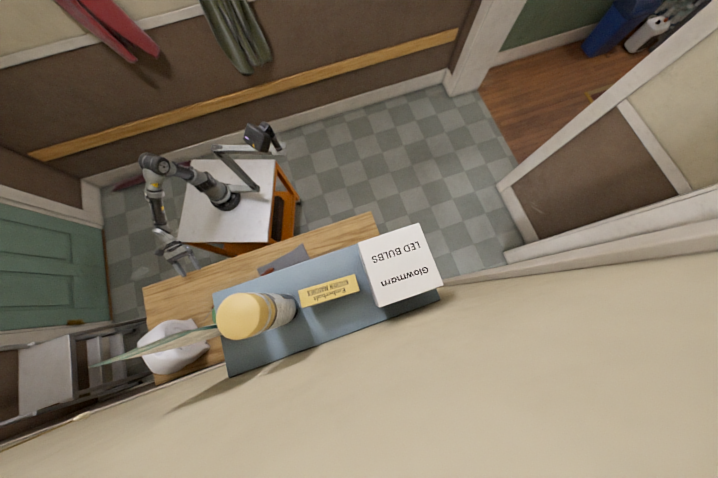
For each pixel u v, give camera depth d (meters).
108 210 2.131
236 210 1.407
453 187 2.140
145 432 0.282
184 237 1.374
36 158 1.750
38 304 1.520
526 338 0.159
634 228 1.042
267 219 1.392
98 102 1.547
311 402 0.184
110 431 0.371
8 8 1.078
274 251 1.228
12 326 1.376
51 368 1.112
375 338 0.349
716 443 0.058
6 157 1.604
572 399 0.090
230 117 1.974
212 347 1.126
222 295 0.520
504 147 2.225
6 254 1.459
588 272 0.282
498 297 0.325
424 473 0.081
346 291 0.450
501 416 0.094
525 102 2.335
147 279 1.986
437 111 2.324
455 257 1.995
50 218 1.735
